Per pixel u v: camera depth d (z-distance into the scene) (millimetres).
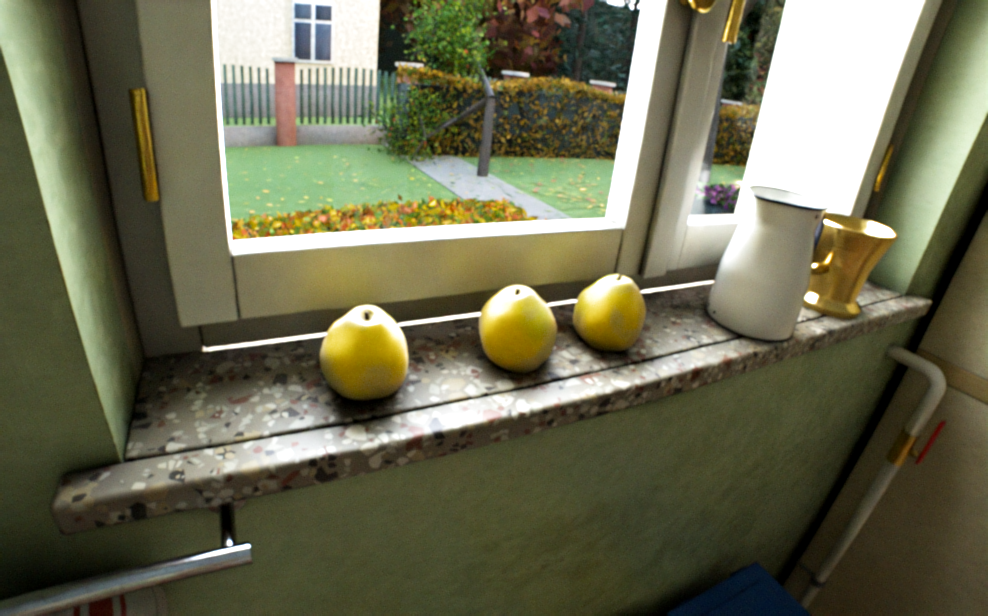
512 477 514
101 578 285
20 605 265
